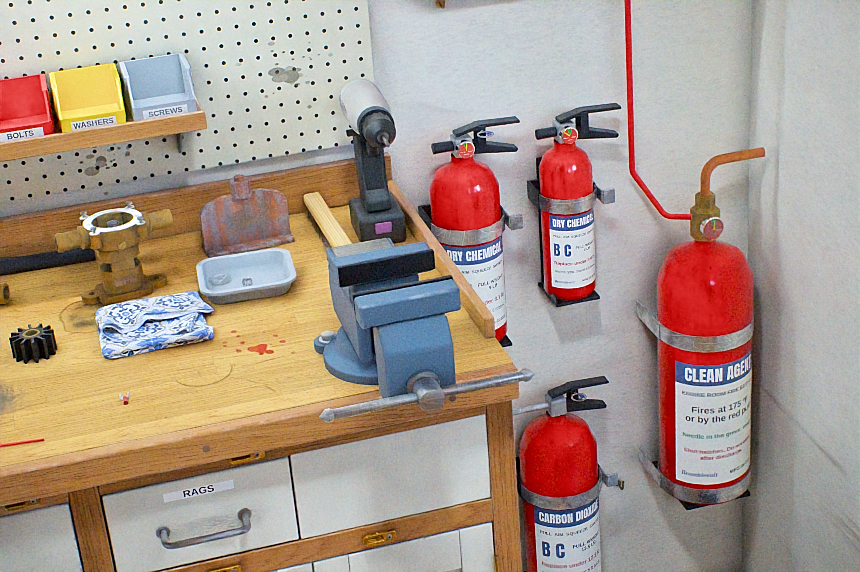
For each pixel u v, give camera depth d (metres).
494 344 1.913
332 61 2.256
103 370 1.928
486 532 1.979
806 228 2.391
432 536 1.959
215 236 2.226
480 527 1.973
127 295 2.107
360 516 1.918
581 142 2.449
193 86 2.214
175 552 1.864
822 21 2.223
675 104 2.467
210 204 2.204
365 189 2.208
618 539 2.797
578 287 2.439
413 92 2.336
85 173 2.223
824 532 2.528
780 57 2.370
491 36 2.334
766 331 2.604
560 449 2.514
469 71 2.347
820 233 2.349
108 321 1.985
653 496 2.779
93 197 2.265
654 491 2.774
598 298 2.462
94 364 1.945
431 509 1.943
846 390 2.361
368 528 1.926
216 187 2.291
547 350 2.590
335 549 1.926
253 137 2.270
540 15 2.342
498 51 2.347
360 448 1.878
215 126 2.247
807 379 2.485
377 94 2.146
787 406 2.577
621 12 2.377
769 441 2.675
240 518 1.867
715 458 2.558
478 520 1.968
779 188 2.457
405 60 2.312
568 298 2.448
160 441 1.760
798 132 2.358
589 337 2.602
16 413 1.845
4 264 2.207
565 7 2.348
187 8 2.166
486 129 2.394
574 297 2.445
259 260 2.165
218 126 2.249
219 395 1.847
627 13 2.341
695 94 2.470
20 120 2.145
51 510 1.794
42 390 1.892
